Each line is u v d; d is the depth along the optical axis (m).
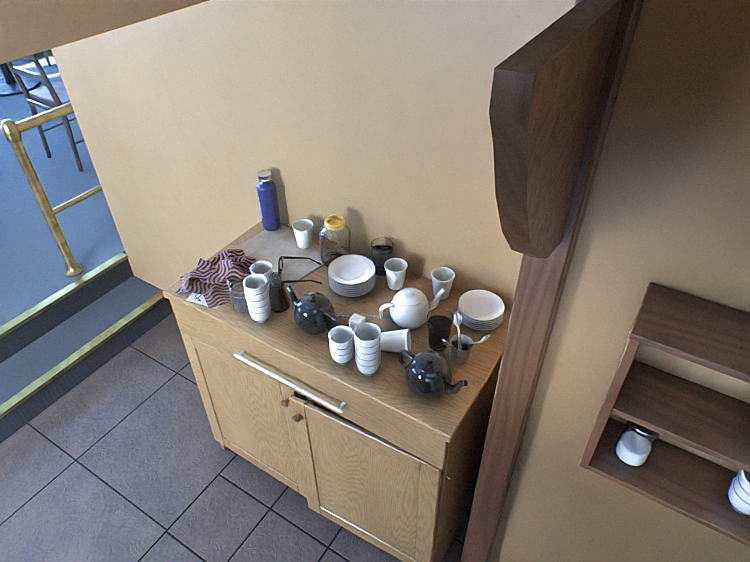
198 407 2.797
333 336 1.667
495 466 1.647
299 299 1.769
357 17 1.587
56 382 2.800
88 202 3.705
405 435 1.620
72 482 2.491
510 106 0.614
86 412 2.783
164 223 2.822
